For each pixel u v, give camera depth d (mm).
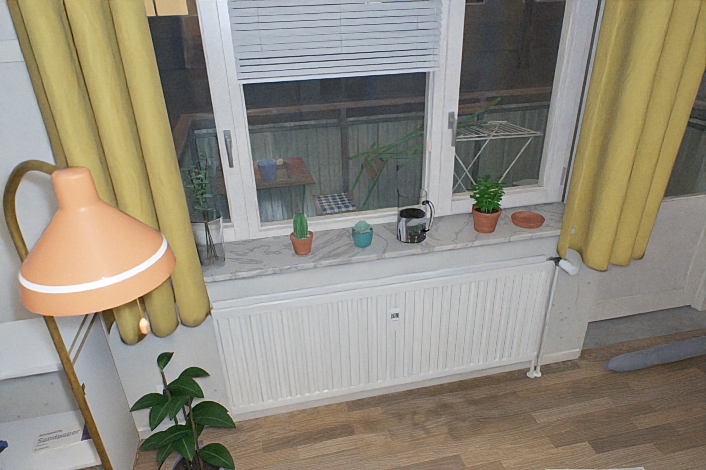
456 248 1853
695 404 2130
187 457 1542
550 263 1980
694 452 1911
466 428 2055
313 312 1839
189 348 1924
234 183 1806
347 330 1913
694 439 1966
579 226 1915
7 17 1319
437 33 1709
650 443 1956
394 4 1644
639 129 1565
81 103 1218
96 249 632
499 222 2004
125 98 1383
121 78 1360
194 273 1520
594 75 1622
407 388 2264
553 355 2376
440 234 1922
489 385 2277
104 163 1436
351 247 1847
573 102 1954
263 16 1581
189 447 1563
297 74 1670
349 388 2053
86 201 643
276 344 1870
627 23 1553
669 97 1544
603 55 1566
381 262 1934
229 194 1821
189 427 1622
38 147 1480
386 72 1727
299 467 1911
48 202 1559
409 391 2260
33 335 1526
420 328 1989
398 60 1727
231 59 1636
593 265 1823
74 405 1929
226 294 1850
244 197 1842
